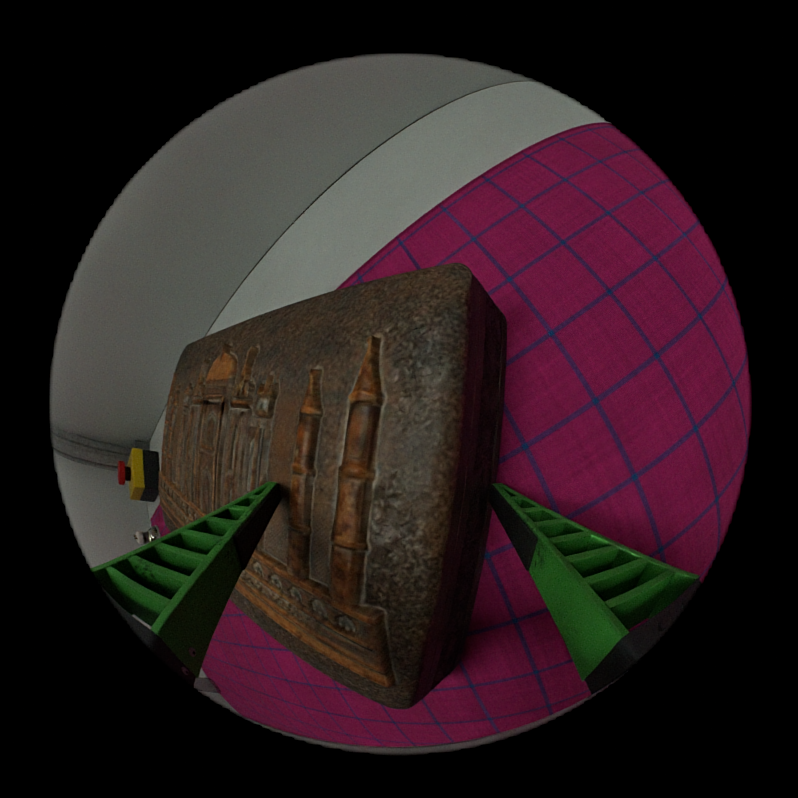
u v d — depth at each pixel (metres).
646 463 0.099
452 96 0.193
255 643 0.212
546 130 0.142
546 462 0.124
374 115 0.202
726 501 0.066
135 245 0.203
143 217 0.182
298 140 0.203
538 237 0.140
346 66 0.129
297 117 0.178
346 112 0.191
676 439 0.092
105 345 0.271
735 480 0.063
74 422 0.316
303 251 0.257
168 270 0.255
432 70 0.153
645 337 0.106
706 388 0.085
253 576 0.130
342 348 0.121
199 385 0.194
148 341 0.314
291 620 0.113
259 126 0.170
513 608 0.116
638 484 0.099
